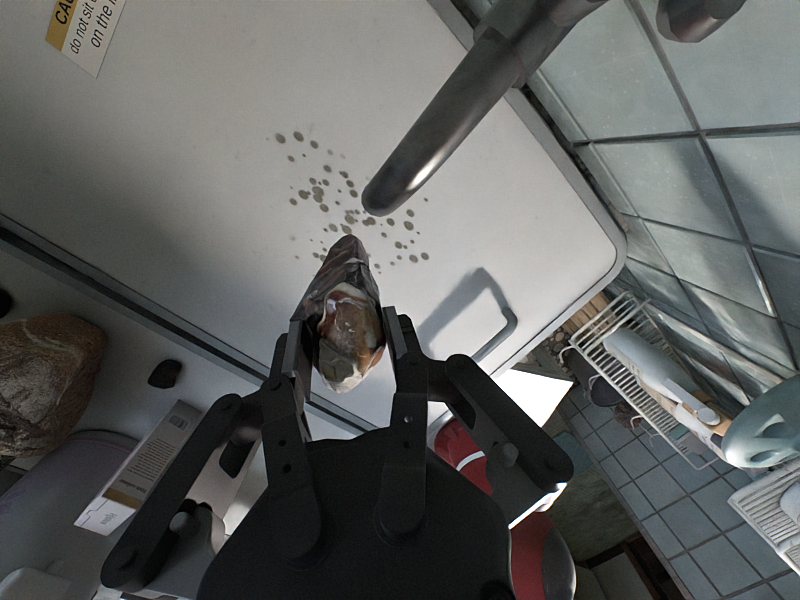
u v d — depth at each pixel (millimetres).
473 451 633
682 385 407
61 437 321
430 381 120
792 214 160
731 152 161
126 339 336
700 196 207
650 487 914
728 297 283
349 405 413
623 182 274
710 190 195
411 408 98
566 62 205
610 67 179
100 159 250
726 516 750
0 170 245
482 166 283
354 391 402
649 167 227
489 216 307
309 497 75
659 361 438
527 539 418
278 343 142
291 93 242
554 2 88
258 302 329
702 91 146
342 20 222
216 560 71
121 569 68
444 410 434
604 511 1939
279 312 337
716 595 688
